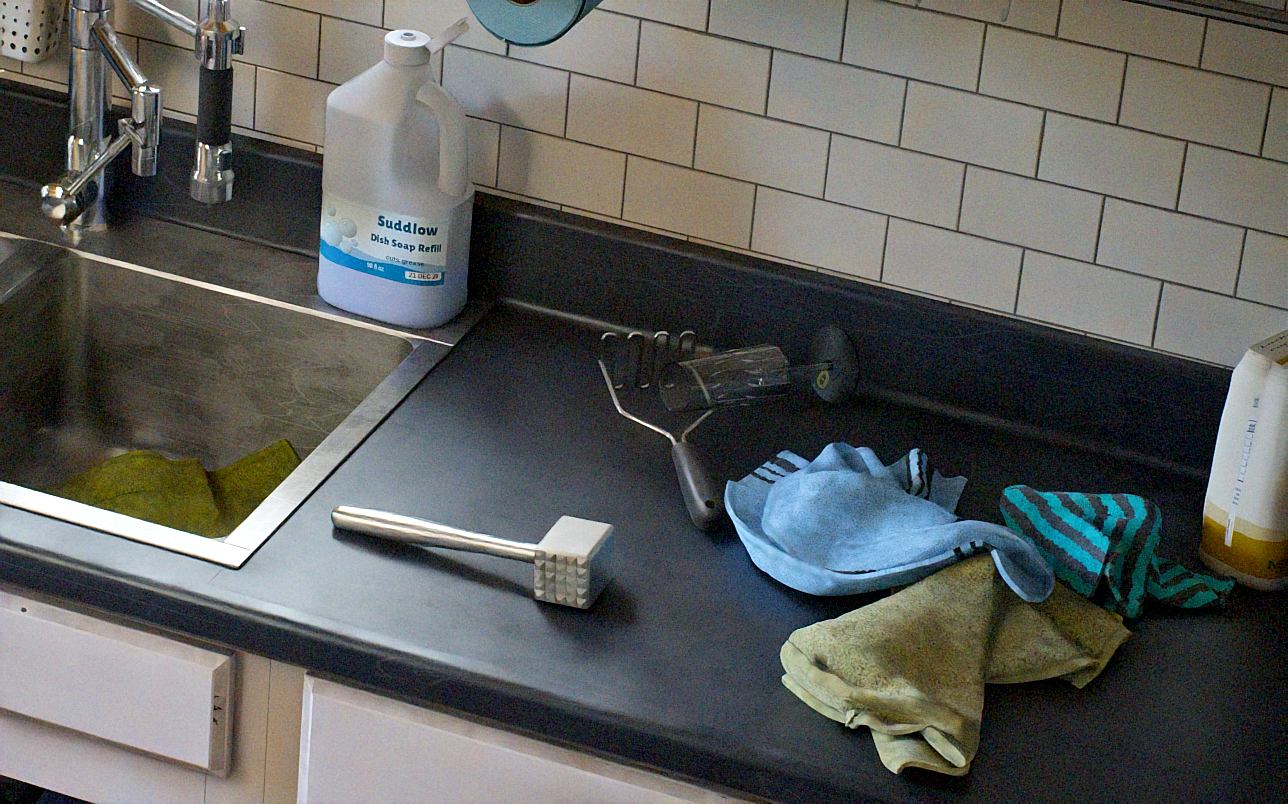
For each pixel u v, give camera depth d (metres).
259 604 2.837
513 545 2.897
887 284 3.222
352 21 3.324
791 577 2.911
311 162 3.373
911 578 2.876
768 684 2.791
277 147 3.392
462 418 3.145
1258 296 3.092
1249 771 2.733
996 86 3.107
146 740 2.927
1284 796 2.706
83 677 2.926
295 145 3.398
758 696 2.775
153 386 3.402
